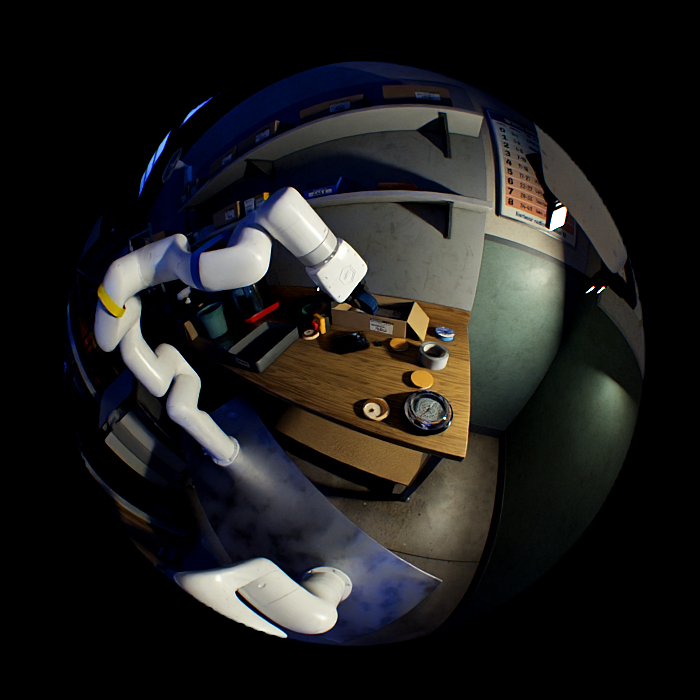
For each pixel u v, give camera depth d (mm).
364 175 654
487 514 768
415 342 792
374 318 812
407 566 281
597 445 218
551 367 730
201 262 193
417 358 689
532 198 387
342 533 376
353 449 1070
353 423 513
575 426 406
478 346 925
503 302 739
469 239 654
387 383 623
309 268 333
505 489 783
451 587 414
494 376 969
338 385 627
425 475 641
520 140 201
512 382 927
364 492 1035
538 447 648
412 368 672
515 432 973
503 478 868
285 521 395
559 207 72
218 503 400
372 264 921
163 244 180
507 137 236
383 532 816
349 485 1077
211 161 750
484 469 1031
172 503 738
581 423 370
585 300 426
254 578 107
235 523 361
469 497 901
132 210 1593
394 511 919
